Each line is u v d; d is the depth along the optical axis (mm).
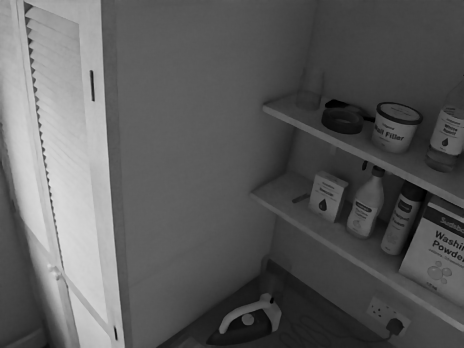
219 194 1240
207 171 1149
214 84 1016
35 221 1537
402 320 1269
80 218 1138
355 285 1419
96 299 1293
